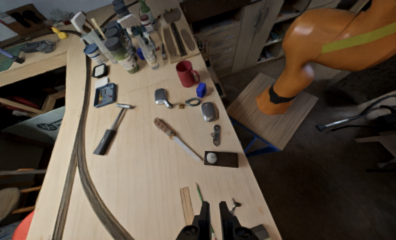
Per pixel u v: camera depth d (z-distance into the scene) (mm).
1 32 1119
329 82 1526
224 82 1831
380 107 1327
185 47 639
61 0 1037
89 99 600
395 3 185
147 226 336
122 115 524
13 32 1139
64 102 2088
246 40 1331
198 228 60
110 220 354
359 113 1336
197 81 538
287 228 1036
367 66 256
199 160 377
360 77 1192
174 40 683
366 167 1126
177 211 340
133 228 340
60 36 938
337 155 1203
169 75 584
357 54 248
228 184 348
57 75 1544
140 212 354
